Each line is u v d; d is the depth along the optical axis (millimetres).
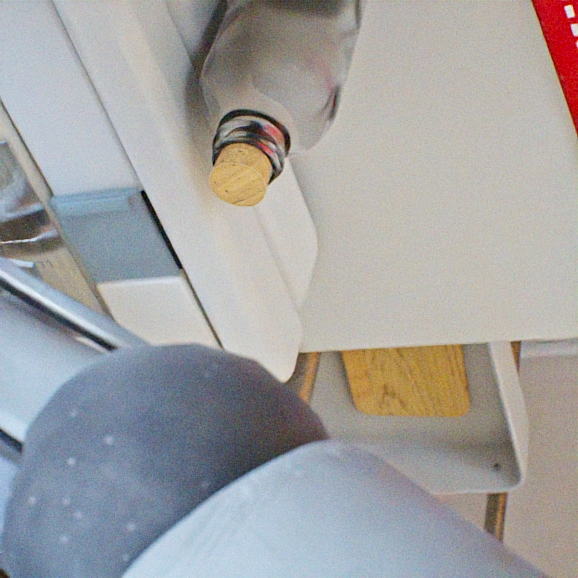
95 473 66
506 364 895
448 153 407
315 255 426
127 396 67
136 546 64
